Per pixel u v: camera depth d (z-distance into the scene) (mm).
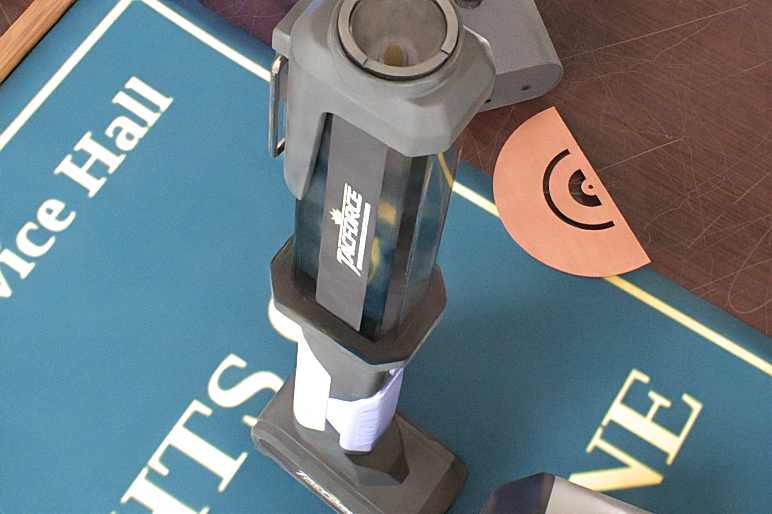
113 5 863
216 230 809
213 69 855
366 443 686
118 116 835
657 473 760
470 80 457
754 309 807
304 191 520
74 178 816
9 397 759
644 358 789
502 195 829
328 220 535
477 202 827
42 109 830
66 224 804
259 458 752
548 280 807
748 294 811
